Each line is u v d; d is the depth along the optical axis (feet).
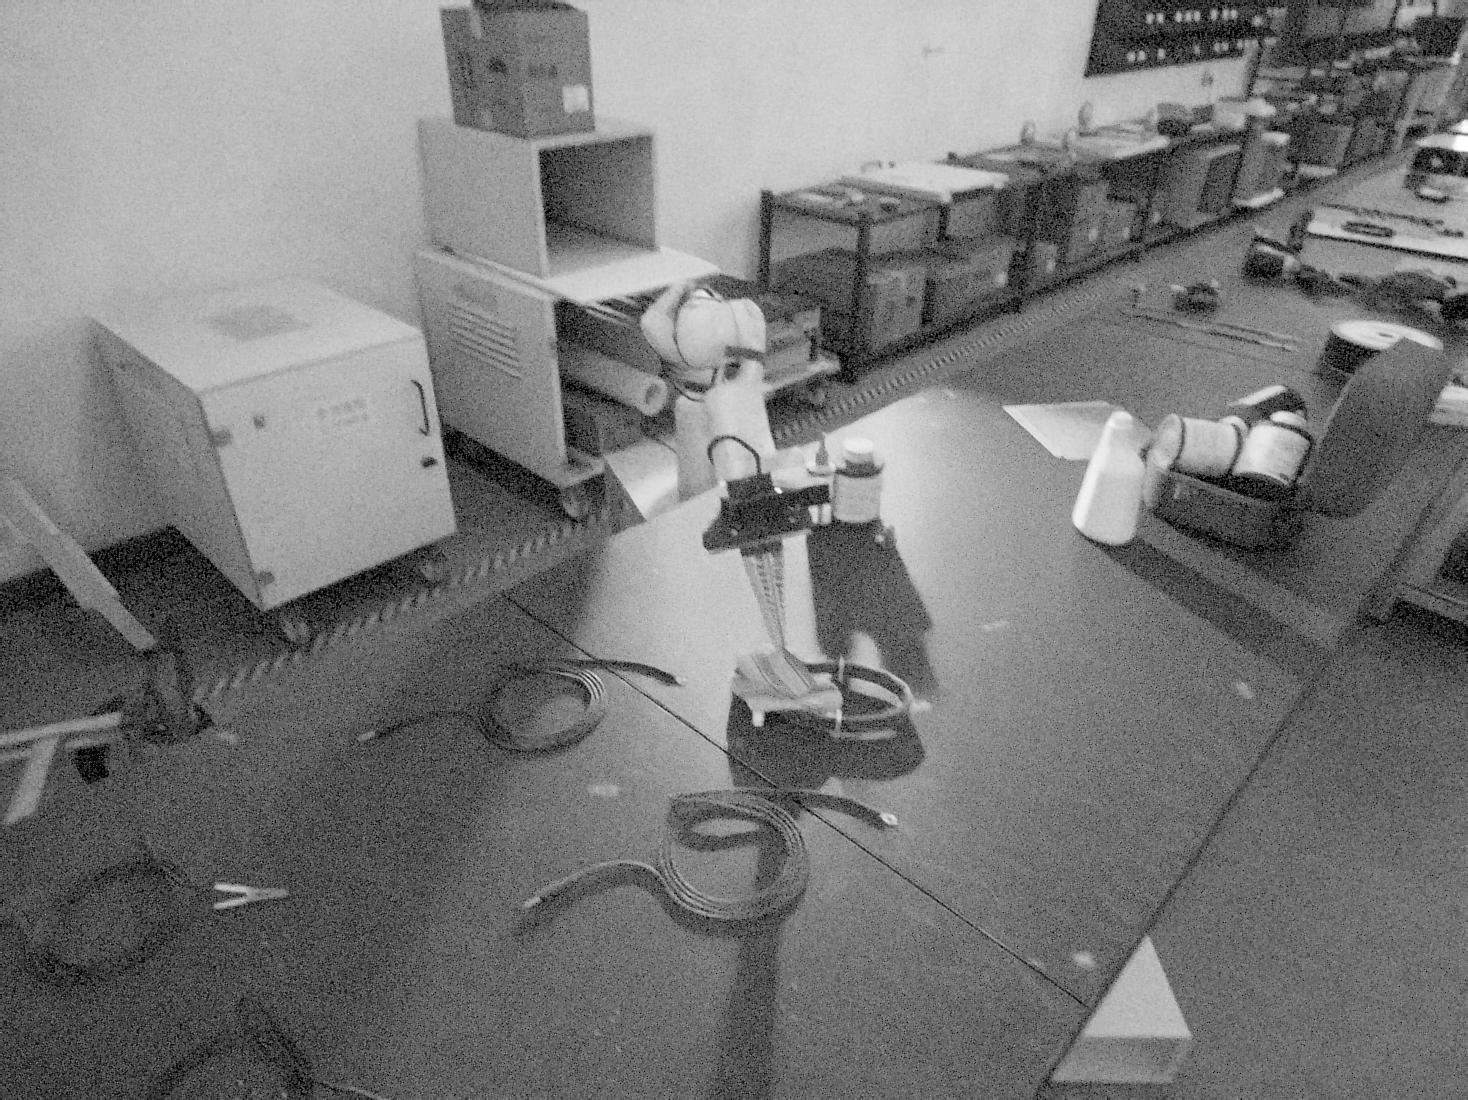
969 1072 2.504
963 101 16.323
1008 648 4.069
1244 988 5.573
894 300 13.483
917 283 13.777
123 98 7.720
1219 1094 5.044
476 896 2.947
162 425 7.670
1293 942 5.844
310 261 9.312
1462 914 6.039
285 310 8.179
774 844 3.141
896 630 4.166
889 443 5.799
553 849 3.108
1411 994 5.558
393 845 3.111
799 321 11.835
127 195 7.996
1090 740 3.591
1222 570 4.629
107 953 2.758
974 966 2.770
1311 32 24.356
